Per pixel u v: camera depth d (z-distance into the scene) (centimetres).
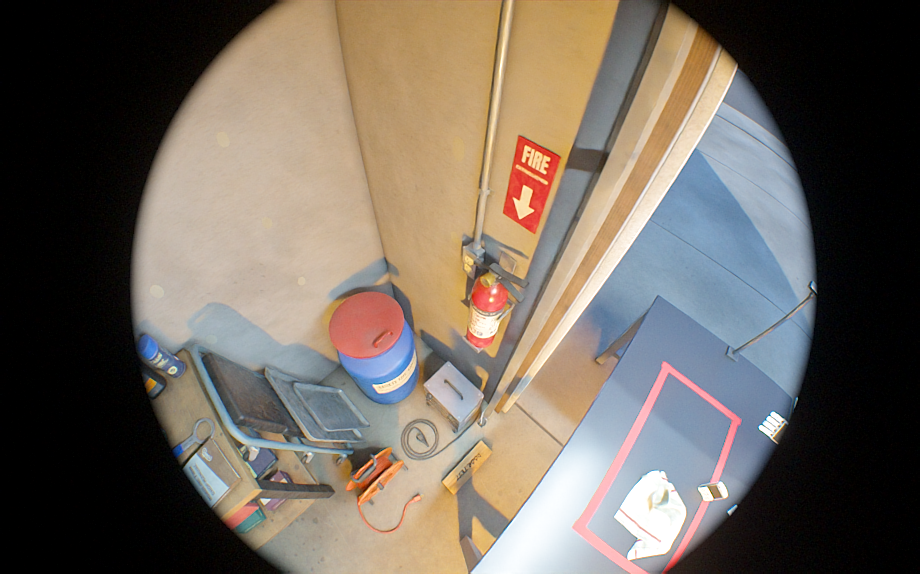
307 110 83.2
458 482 150.6
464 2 47.4
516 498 151.0
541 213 65.0
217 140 68.8
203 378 79.8
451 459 160.2
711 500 90.2
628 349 124.6
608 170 38.5
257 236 95.0
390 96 77.0
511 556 80.5
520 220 70.7
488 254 88.5
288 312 126.2
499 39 46.2
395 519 140.7
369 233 136.5
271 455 131.5
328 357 170.2
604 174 39.2
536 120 53.1
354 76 82.4
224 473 71.3
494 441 167.5
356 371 134.4
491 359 134.5
